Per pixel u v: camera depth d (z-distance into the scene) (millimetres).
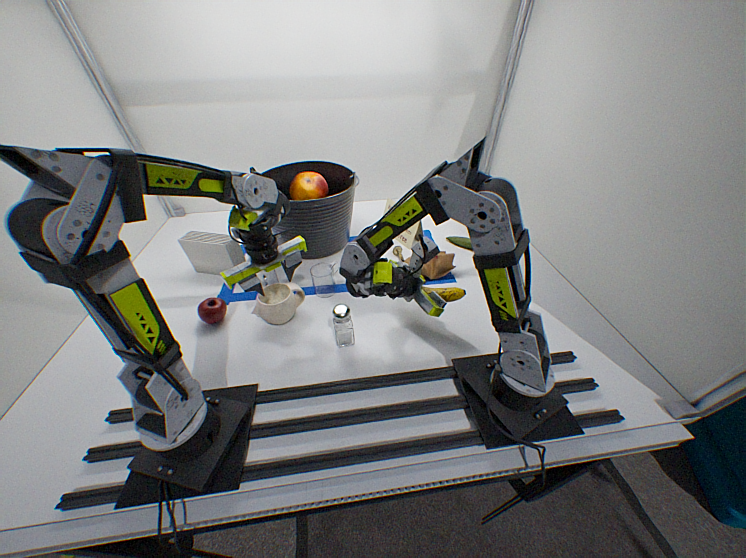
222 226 1113
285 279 868
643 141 603
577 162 773
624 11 615
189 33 836
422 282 595
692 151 522
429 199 371
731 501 1042
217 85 925
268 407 571
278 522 1081
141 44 837
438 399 558
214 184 394
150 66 873
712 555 1000
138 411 422
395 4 853
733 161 470
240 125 1010
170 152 1037
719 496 1070
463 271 888
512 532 1051
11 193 617
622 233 669
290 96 972
